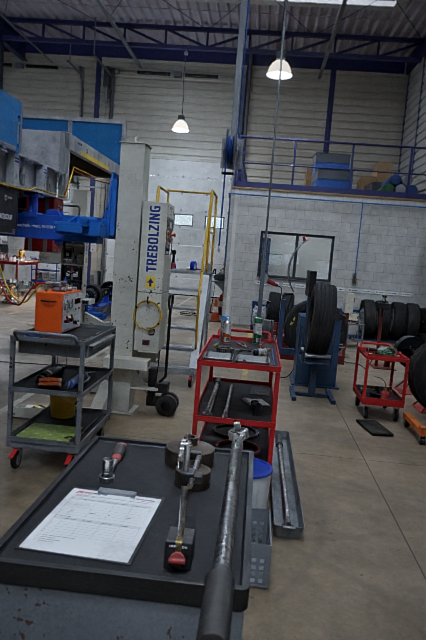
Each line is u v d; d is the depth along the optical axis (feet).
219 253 66.775
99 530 3.953
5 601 3.473
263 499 10.761
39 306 13.864
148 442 5.733
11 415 13.009
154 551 3.754
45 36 65.606
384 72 63.461
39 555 3.599
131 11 55.980
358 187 54.976
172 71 65.353
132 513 4.242
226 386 14.971
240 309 43.268
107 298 42.258
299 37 57.865
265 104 64.850
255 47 57.984
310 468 14.687
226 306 43.326
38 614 3.465
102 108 66.286
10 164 16.165
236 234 42.714
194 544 3.713
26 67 65.898
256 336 14.929
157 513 4.278
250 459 5.464
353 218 41.946
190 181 66.172
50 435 13.592
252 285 43.013
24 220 17.959
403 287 42.181
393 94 63.724
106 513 4.210
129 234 17.587
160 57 65.134
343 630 8.321
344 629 8.345
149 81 65.568
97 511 4.231
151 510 4.315
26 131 20.325
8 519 10.811
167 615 3.402
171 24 59.216
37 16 59.308
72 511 4.200
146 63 65.499
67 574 3.403
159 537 3.940
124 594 3.388
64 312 13.992
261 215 42.430
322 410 20.481
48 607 3.456
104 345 14.442
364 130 64.431
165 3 53.454
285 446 16.208
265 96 64.761
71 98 66.439
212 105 65.418
